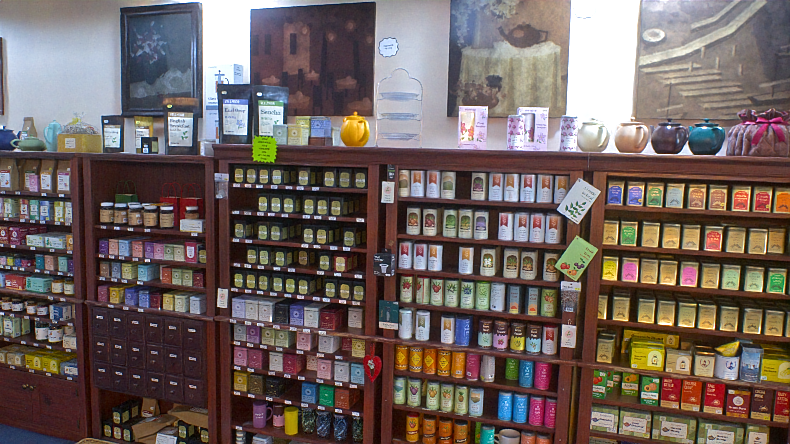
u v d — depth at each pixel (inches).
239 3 136.70
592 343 106.89
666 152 102.69
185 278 135.64
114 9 147.71
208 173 129.52
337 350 127.17
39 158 151.56
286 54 132.54
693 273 101.81
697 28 106.88
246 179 127.40
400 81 126.56
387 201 115.99
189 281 135.37
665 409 104.82
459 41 120.44
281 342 128.40
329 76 129.84
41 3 154.86
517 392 114.67
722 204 99.36
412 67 125.48
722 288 100.70
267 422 135.61
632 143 103.51
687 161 98.58
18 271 160.97
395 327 118.34
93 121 152.84
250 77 135.84
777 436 108.28
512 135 106.91
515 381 115.72
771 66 103.77
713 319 101.42
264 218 135.90
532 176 109.19
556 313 113.00
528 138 109.83
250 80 135.91
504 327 112.24
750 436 101.22
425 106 125.38
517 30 116.73
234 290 130.22
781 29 102.76
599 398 108.55
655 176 101.17
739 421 101.20
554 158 105.30
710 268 100.89
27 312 152.18
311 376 127.15
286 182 126.24
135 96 146.59
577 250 106.02
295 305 125.77
